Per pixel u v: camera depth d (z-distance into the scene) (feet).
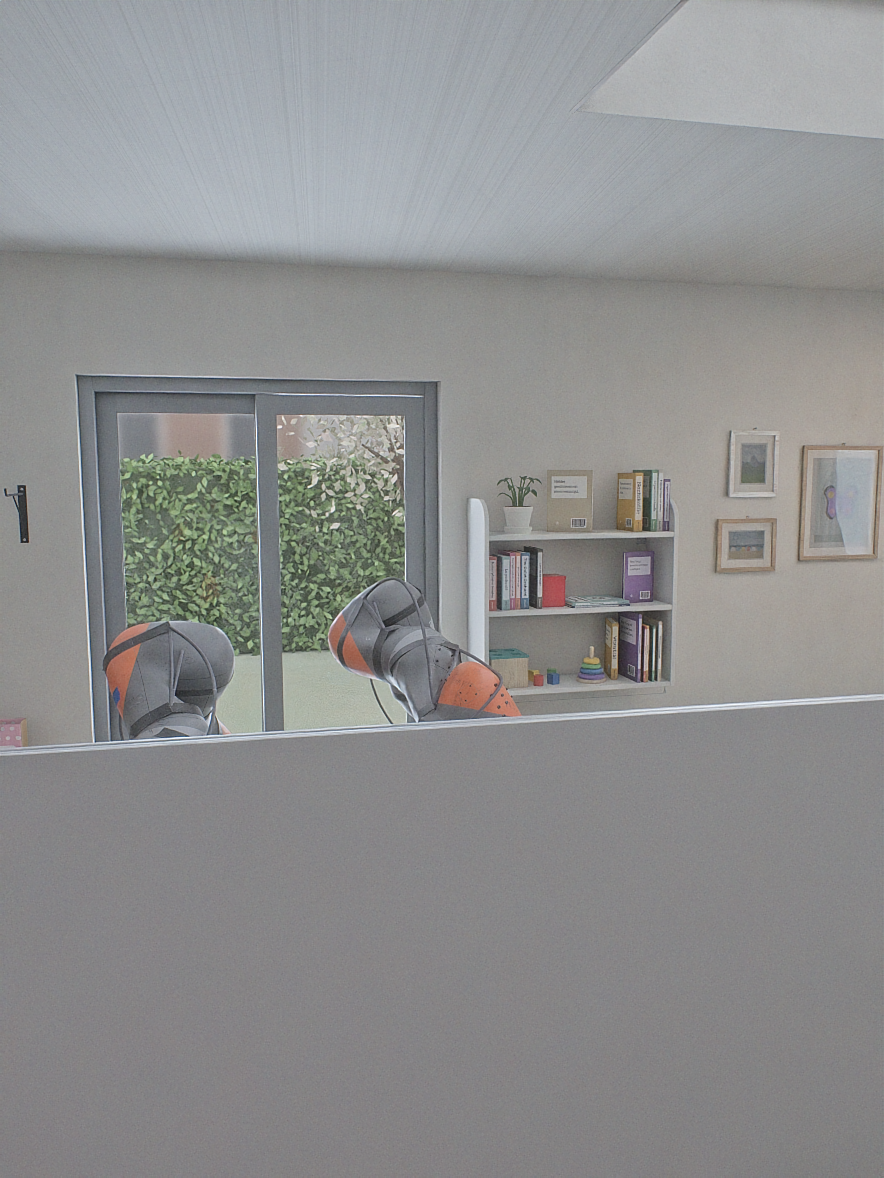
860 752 3.685
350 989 3.337
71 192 8.371
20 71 5.846
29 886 3.054
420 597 6.637
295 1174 3.374
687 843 3.564
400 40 5.444
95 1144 3.202
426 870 3.347
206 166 7.672
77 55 5.625
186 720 5.381
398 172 7.843
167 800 3.118
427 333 11.746
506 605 11.657
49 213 9.045
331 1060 3.353
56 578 11.067
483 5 5.038
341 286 11.436
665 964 3.605
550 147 7.250
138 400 11.419
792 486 13.188
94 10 5.078
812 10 6.830
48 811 3.039
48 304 10.704
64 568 11.074
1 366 10.666
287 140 7.078
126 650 5.619
